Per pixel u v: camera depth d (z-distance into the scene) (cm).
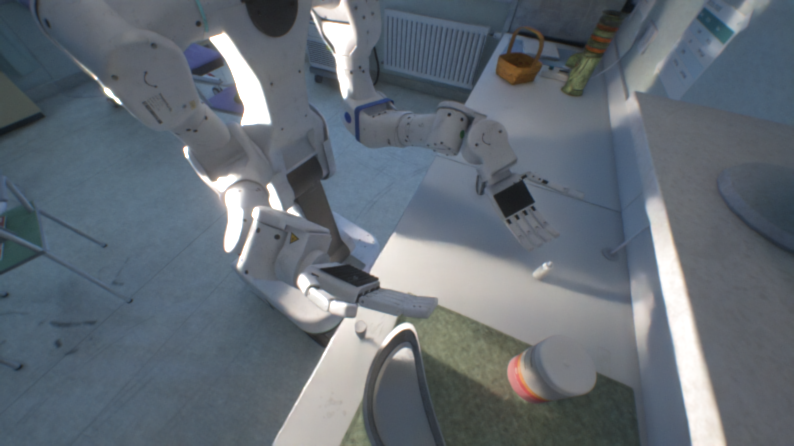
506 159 55.0
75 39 32.7
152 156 218.8
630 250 69.8
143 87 37.1
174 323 140.1
